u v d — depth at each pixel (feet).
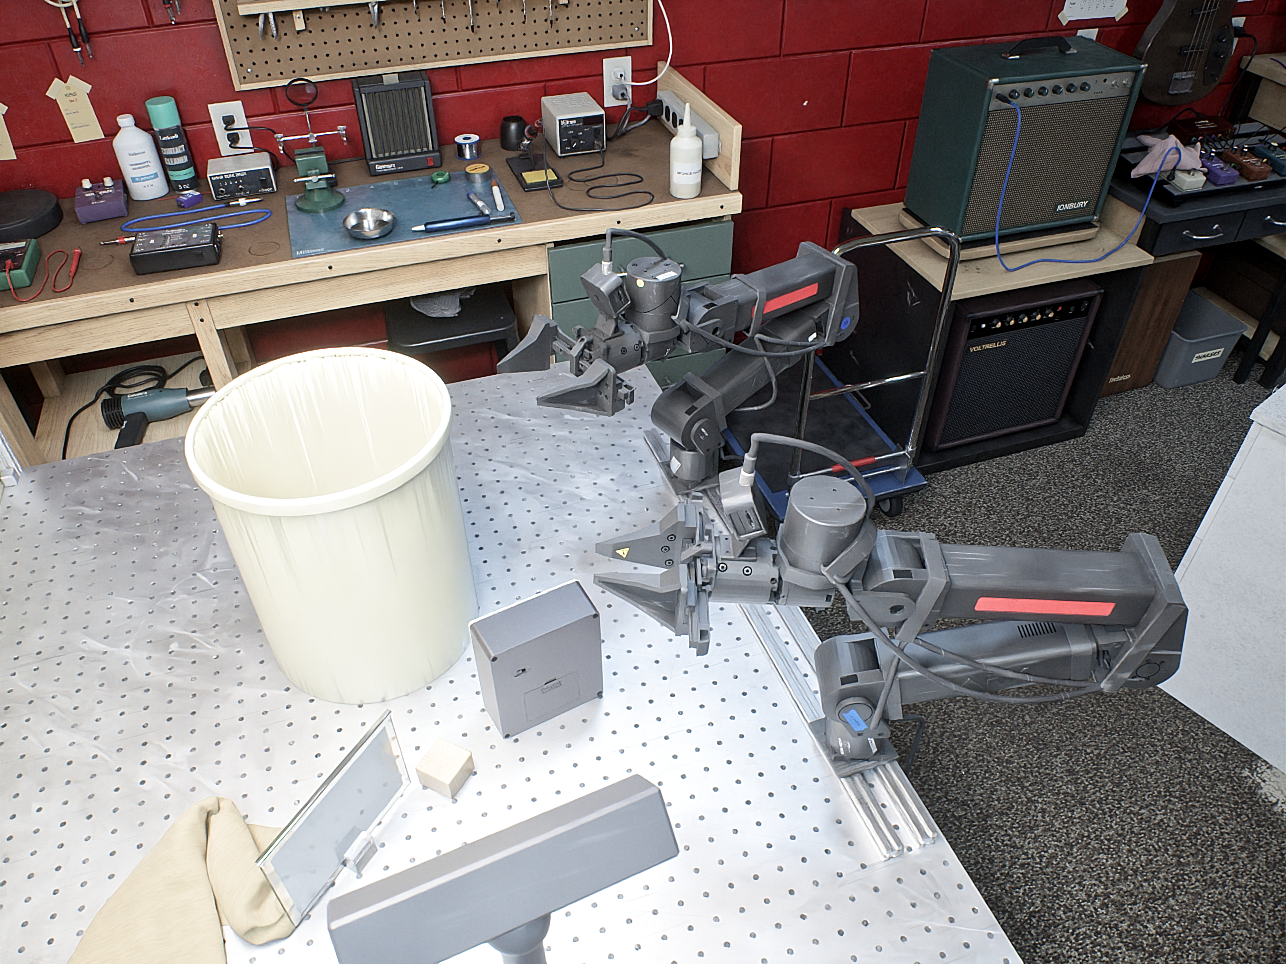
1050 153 7.512
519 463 4.462
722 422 4.043
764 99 7.869
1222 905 5.659
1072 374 8.745
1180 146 7.942
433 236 6.020
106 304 5.520
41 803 3.093
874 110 8.277
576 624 3.125
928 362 7.245
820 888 2.890
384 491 2.838
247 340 7.439
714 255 6.783
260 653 3.590
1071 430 9.113
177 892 2.771
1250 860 5.879
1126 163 8.277
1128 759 6.461
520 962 1.202
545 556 3.992
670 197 6.471
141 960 2.643
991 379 8.462
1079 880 5.801
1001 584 2.581
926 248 8.036
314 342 7.896
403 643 3.283
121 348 7.363
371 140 6.641
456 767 3.104
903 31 7.889
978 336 8.079
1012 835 6.039
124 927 2.702
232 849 2.838
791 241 8.866
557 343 3.522
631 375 5.021
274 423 3.417
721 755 3.255
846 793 3.114
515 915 1.069
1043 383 8.741
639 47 7.251
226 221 6.216
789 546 2.530
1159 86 8.633
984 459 8.934
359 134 6.965
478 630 3.077
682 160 6.274
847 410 8.728
